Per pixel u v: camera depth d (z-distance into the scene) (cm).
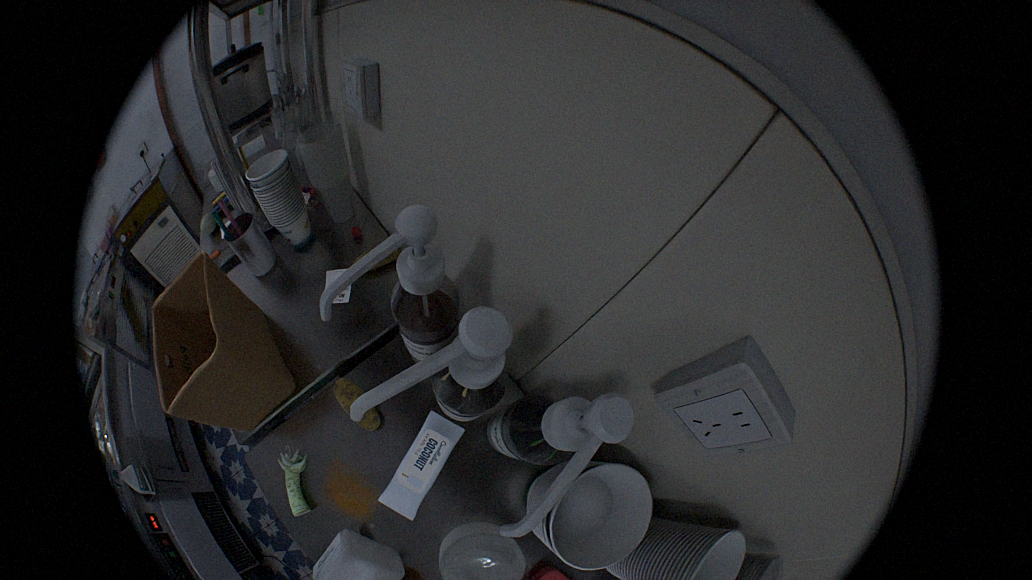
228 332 21.2
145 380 32.3
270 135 66.3
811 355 8.3
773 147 6.1
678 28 5.4
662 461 25.8
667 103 8.9
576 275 21.3
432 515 31.9
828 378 7.3
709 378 12.5
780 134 5.4
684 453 21.8
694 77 7.0
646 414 23.7
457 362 20.0
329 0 17.7
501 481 36.8
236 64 25.4
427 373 14.2
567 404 20.2
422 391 41.1
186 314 22.0
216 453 62.8
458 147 22.4
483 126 18.6
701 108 7.8
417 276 22.7
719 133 7.9
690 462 21.7
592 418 14.7
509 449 26.9
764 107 5.3
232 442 70.2
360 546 21.4
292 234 42.6
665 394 16.1
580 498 29.0
